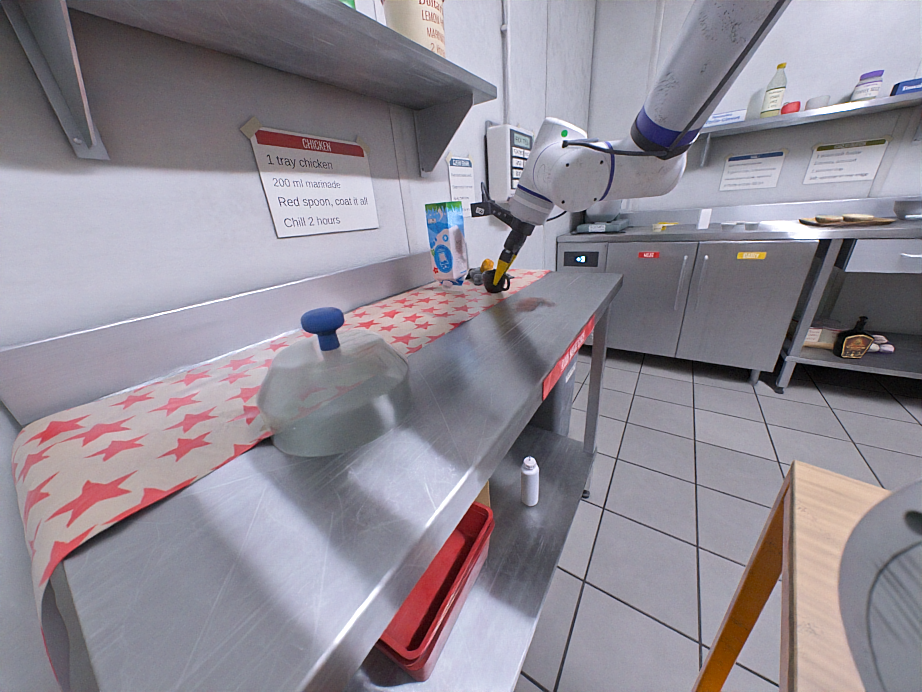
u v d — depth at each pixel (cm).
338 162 73.5
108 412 41.4
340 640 17.4
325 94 69.0
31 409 41.1
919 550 9.8
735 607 48.3
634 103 215.2
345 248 79.1
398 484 27.0
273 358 54.1
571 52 184.8
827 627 24.3
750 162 195.4
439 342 55.7
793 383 187.5
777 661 78.9
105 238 45.8
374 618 19.6
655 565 101.5
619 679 78.1
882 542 10.7
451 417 35.2
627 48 207.0
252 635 17.8
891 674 10.8
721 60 38.8
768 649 81.1
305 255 70.9
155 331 49.9
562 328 57.4
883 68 158.6
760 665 78.5
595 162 50.7
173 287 52.9
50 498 28.2
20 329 40.9
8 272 39.5
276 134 61.8
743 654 80.6
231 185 57.4
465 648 67.4
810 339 176.7
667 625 87.3
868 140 168.7
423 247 103.4
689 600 92.1
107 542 24.0
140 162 47.5
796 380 190.1
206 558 22.2
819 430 150.7
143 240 49.1
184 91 50.3
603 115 226.9
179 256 52.9
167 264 51.8
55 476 30.5
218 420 37.9
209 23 45.0
